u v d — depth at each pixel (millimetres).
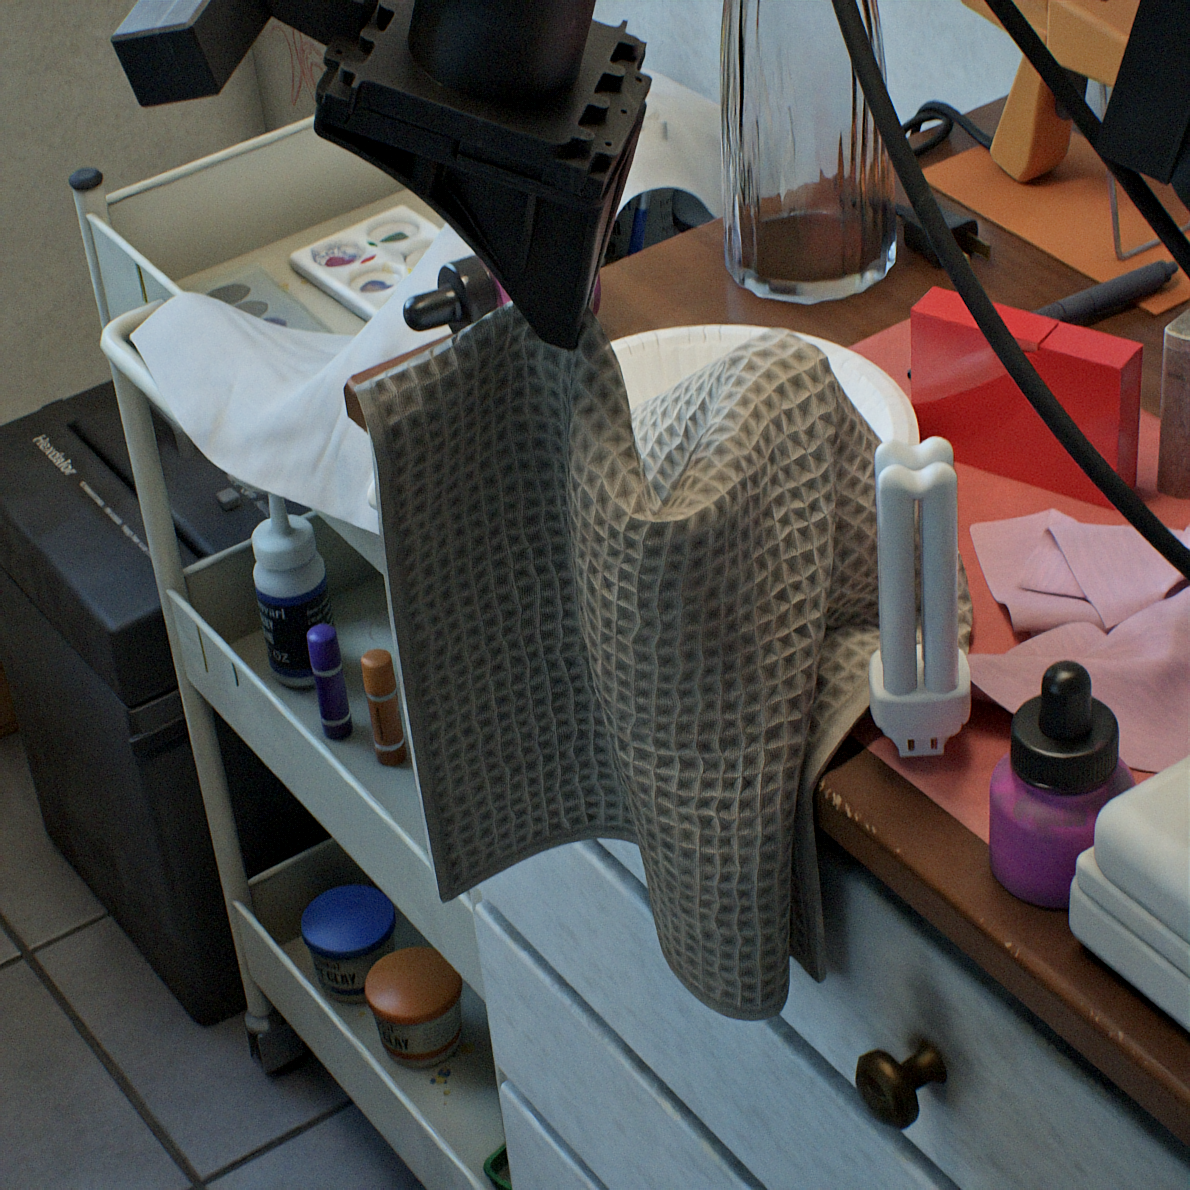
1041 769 931
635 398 1212
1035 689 1026
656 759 1010
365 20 907
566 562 1044
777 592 994
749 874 1027
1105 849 896
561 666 1078
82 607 1997
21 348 2345
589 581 980
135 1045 2198
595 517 962
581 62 912
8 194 2269
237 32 882
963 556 1119
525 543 1036
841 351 1199
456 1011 1980
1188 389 1104
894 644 984
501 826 1120
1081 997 926
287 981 2002
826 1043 1130
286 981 2004
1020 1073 1000
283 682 1886
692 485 964
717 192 1512
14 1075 2184
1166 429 1121
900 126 726
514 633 1061
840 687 1032
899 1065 1037
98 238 1697
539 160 883
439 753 1076
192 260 1767
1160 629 1037
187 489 2090
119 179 2322
